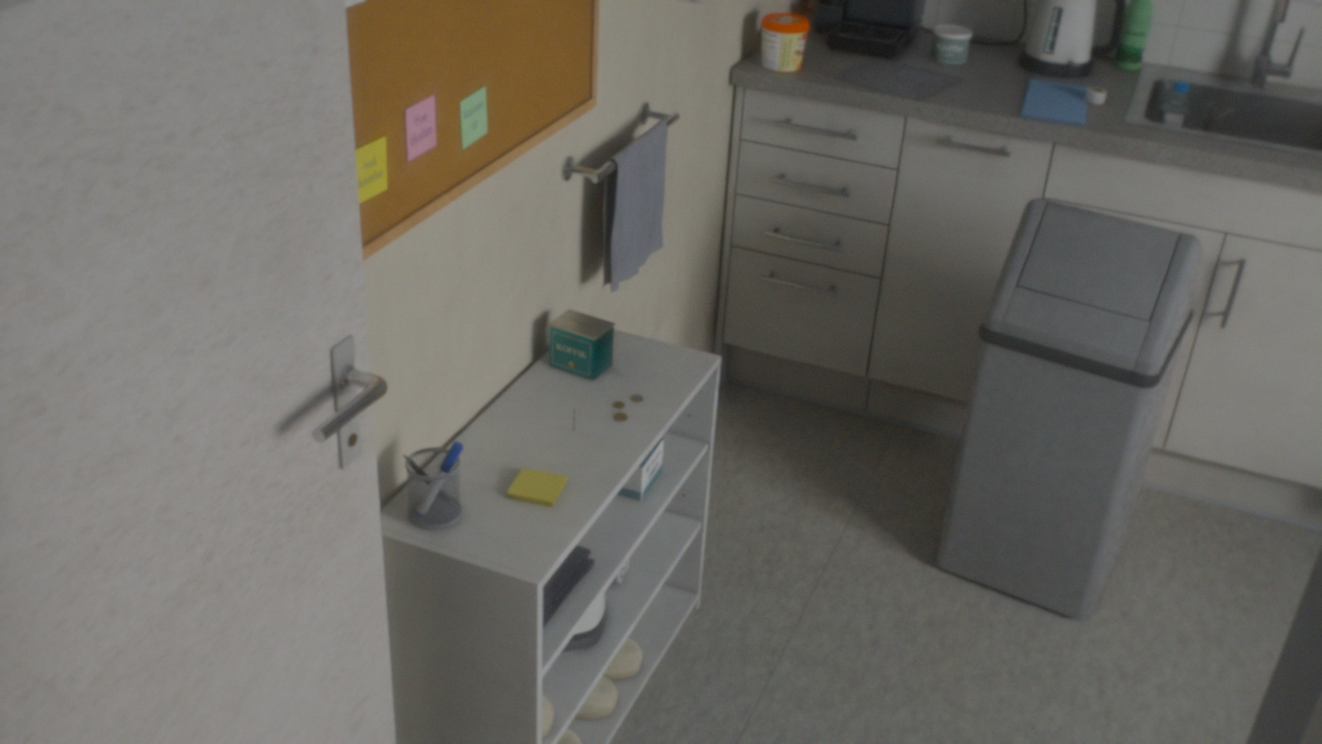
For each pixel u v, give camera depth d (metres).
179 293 1.268
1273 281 2.911
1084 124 2.910
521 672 2.008
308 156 1.408
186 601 1.395
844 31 3.314
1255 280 2.925
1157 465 3.286
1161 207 2.932
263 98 1.315
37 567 1.179
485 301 2.236
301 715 1.677
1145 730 2.584
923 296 3.254
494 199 2.178
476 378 2.275
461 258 2.120
